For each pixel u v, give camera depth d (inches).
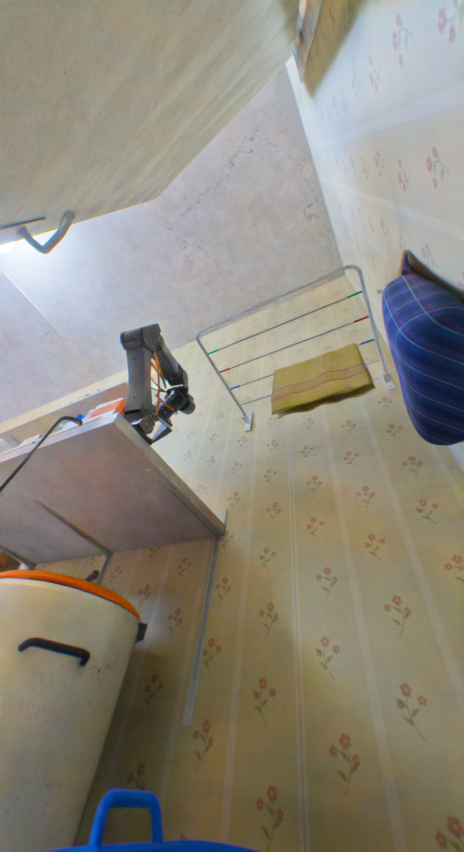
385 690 20.30
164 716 24.87
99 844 12.74
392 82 16.15
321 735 20.10
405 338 15.91
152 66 18.72
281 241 74.99
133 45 15.82
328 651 23.19
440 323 14.86
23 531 40.34
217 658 26.26
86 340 99.20
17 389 116.49
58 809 16.57
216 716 23.34
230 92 34.69
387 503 29.55
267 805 18.92
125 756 24.06
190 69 22.76
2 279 88.99
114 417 25.51
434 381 16.59
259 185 68.37
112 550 41.16
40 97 14.07
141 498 32.13
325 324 63.05
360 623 23.57
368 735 19.17
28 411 123.65
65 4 11.19
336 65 25.08
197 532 35.51
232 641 26.72
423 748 17.84
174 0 15.28
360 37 18.32
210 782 20.82
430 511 27.26
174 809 20.64
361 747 18.94
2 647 18.83
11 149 15.56
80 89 15.63
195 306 87.93
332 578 26.83
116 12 13.22
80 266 84.16
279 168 66.10
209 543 35.55
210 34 20.66
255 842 18.08
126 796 14.67
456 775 16.67
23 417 120.48
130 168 31.16
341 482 33.60
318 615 25.23
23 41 11.18
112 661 21.77
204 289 84.53
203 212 72.85
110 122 20.59
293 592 27.44
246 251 77.26
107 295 88.66
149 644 29.88
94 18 12.64
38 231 27.12
